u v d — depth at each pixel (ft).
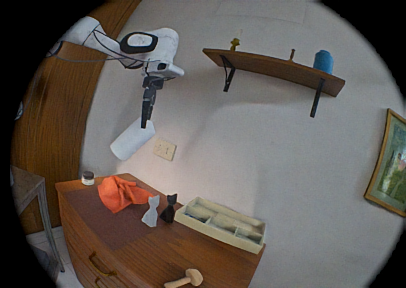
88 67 2.945
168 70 1.358
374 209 1.530
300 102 1.874
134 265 1.187
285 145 2.000
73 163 3.683
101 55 3.057
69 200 1.565
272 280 2.141
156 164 2.770
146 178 2.884
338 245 1.750
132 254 1.303
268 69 1.770
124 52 1.269
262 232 1.866
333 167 1.777
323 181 1.839
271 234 2.131
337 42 1.501
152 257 1.366
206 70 2.315
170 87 2.573
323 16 1.468
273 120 2.031
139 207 2.087
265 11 1.831
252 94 2.100
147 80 1.466
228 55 1.723
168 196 1.911
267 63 1.607
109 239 1.349
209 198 2.444
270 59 1.506
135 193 2.333
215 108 2.311
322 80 1.399
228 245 1.904
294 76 1.667
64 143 3.252
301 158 1.934
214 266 1.495
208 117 2.360
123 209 1.907
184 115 2.504
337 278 1.714
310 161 1.892
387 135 1.366
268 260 2.159
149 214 1.776
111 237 1.387
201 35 2.294
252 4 1.883
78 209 1.516
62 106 2.826
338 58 1.557
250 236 1.768
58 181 3.356
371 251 1.502
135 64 1.585
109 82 3.247
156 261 1.335
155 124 2.727
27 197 1.386
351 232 1.675
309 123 1.858
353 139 1.639
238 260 1.670
